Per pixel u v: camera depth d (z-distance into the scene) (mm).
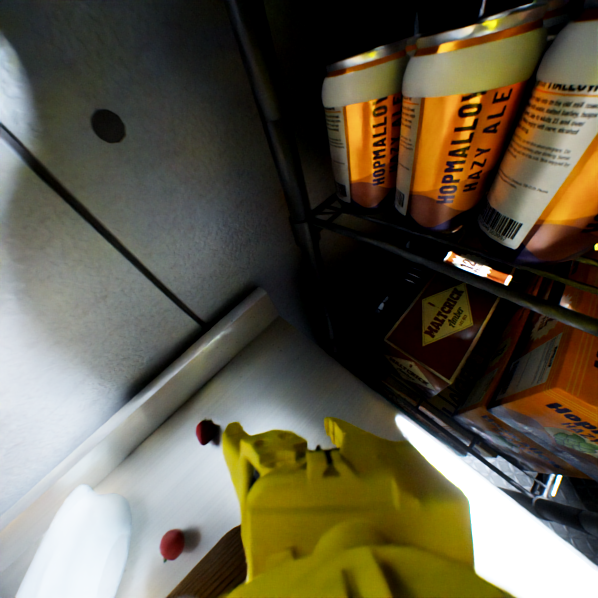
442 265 144
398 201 163
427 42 89
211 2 129
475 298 356
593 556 472
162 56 129
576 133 70
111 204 153
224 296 277
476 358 465
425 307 376
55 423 195
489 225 124
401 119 127
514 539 126
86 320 177
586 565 109
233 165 203
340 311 554
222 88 162
